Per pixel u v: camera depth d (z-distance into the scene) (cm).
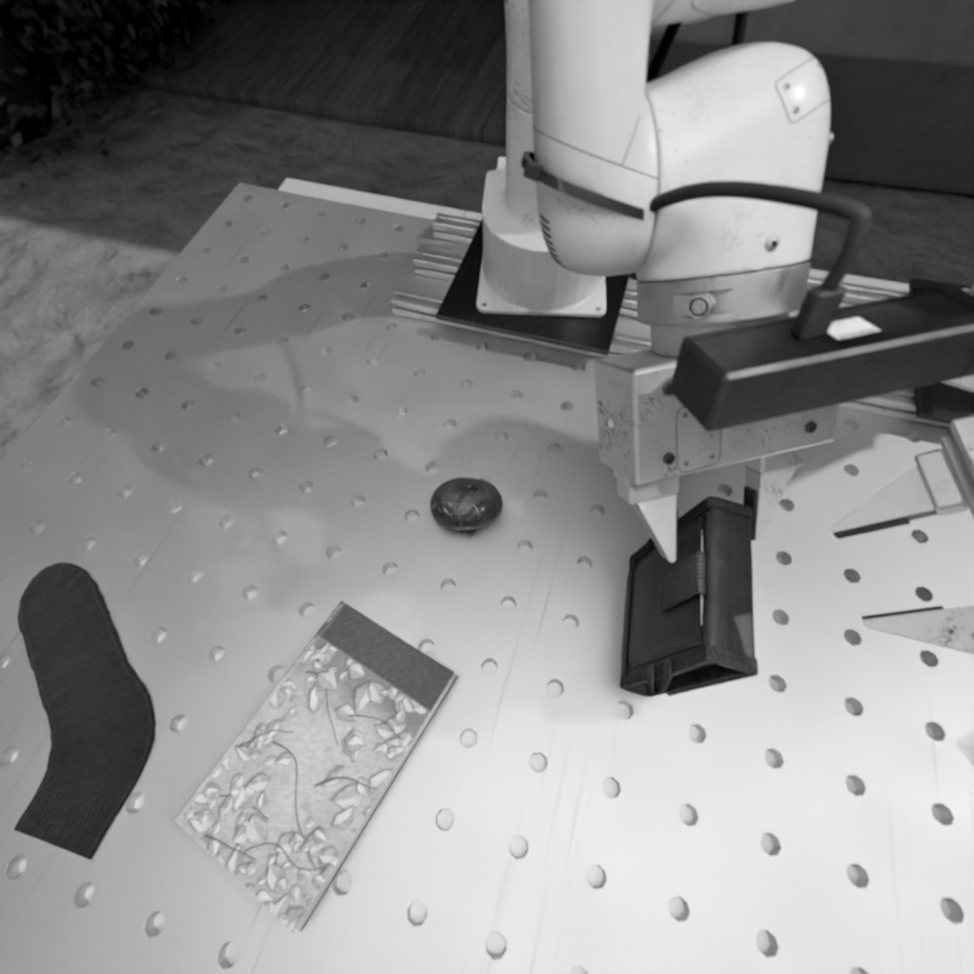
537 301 55.3
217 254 66.5
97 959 34.9
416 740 38.4
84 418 55.1
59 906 36.3
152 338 60.1
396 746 37.7
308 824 35.8
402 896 35.9
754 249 24.1
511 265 52.9
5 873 37.2
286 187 73.1
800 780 38.5
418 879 36.3
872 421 52.7
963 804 37.7
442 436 53.1
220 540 48.3
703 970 33.9
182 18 245.4
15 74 198.1
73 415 55.3
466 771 39.2
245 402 55.6
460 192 210.9
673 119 22.7
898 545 46.6
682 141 22.7
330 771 37.3
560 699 41.3
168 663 43.4
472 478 47.0
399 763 37.7
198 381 57.1
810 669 42.0
